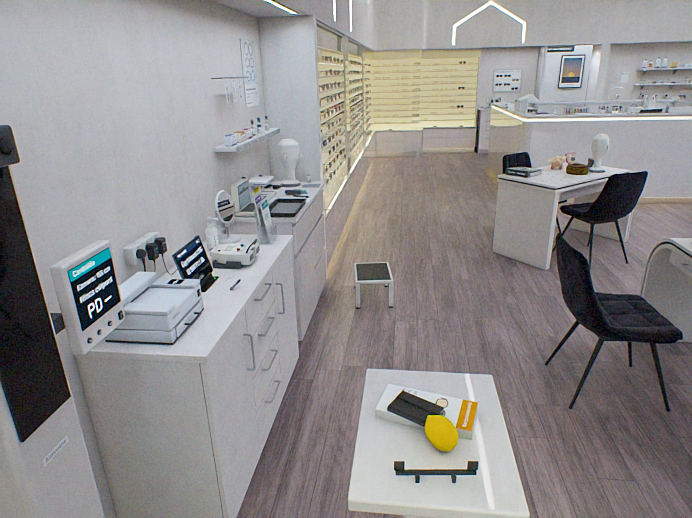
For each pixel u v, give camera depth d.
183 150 2.334
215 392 1.627
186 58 2.346
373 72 9.684
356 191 6.446
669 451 2.227
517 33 9.359
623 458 2.195
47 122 1.453
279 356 2.451
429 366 2.917
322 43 4.129
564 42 9.312
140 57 1.946
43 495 1.182
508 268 4.308
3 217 1.038
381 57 9.414
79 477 1.312
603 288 3.870
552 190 4.006
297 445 2.327
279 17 3.407
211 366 1.588
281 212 2.874
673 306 3.019
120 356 1.561
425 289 3.943
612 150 5.966
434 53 9.707
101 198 1.717
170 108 2.199
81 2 1.592
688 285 2.961
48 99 1.455
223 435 1.707
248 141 2.903
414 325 3.391
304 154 3.730
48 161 1.460
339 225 4.890
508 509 0.846
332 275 4.267
